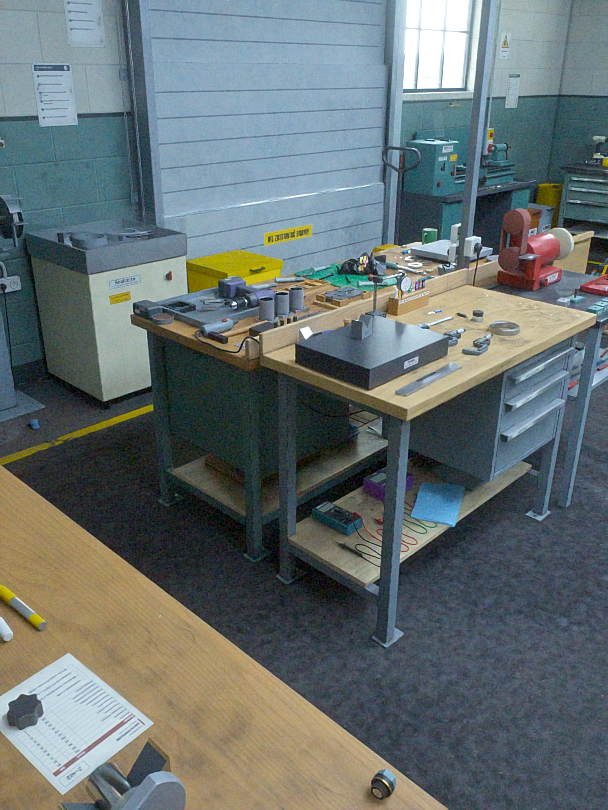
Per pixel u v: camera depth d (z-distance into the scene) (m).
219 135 4.748
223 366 2.679
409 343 2.266
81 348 4.011
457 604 2.616
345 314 2.608
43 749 0.993
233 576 2.750
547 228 7.795
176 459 3.565
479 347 2.440
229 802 0.925
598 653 2.402
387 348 2.225
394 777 0.931
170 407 3.023
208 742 1.007
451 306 2.858
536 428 2.805
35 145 4.010
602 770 2.001
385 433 2.935
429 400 2.067
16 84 3.843
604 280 3.368
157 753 0.854
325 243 5.715
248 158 4.977
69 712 1.051
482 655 2.390
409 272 3.485
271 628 2.497
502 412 2.545
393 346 2.241
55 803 0.922
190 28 4.423
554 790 1.944
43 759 0.979
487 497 2.905
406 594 2.664
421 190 6.047
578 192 7.396
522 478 3.147
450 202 6.001
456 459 2.718
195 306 2.903
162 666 1.133
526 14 7.040
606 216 7.272
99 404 4.136
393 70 5.657
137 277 3.935
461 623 2.527
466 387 2.203
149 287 4.011
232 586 2.697
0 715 1.045
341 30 5.311
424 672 2.321
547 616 2.562
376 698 2.223
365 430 3.424
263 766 0.973
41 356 4.415
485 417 2.570
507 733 2.110
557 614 2.572
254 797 0.931
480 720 2.151
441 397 2.112
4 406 4.025
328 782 0.952
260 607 2.594
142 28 4.070
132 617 1.233
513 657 2.383
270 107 4.983
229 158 4.861
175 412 3.007
